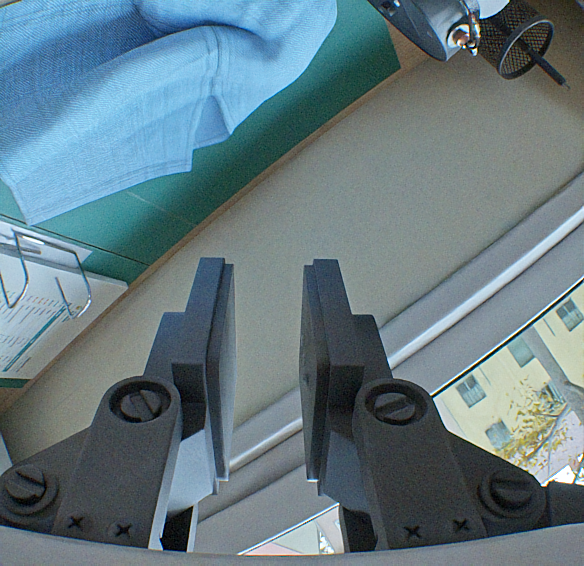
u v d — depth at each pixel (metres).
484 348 0.520
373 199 0.514
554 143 0.453
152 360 0.085
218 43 0.285
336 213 0.526
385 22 0.416
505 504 0.058
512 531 0.056
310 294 0.095
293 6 0.274
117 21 0.274
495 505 0.058
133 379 0.072
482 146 0.481
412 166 0.504
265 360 0.527
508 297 0.519
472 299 0.452
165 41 0.274
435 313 0.454
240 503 0.566
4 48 0.237
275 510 0.549
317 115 0.494
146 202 0.462
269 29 0.284
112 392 0.069
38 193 0.360
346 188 0.526
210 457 0.079
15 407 0.659
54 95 0.256
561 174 0.446
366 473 0.061
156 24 0.280
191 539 0.073
